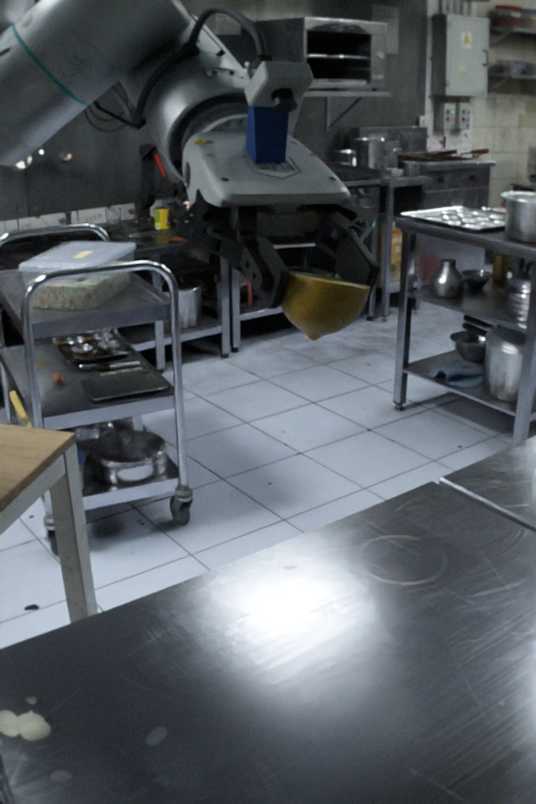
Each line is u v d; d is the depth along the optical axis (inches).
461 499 35.91
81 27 23.46
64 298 83.71
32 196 148.65
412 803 20.23
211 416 127.60
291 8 167.39
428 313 179.86
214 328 148.58
